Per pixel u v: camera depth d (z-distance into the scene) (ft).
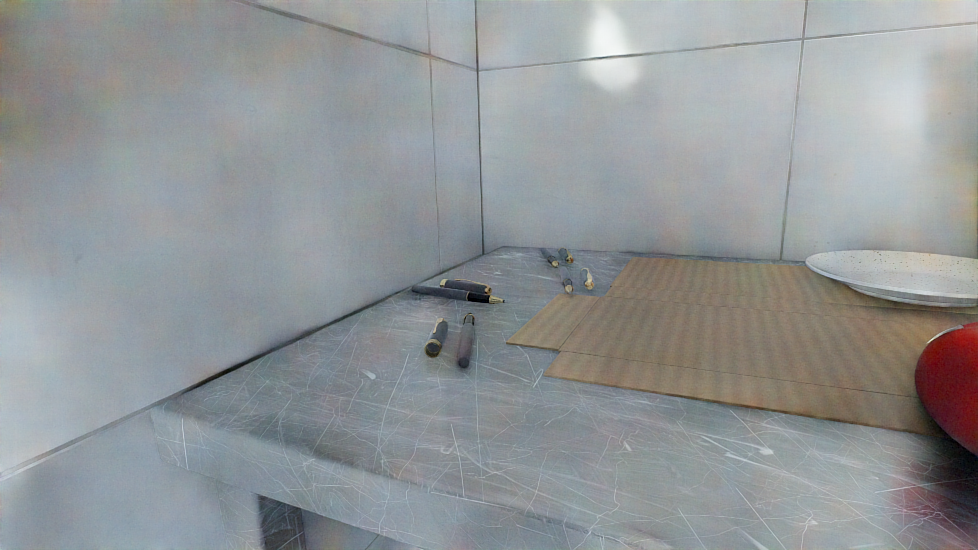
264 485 0.967
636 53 2.358
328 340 1.441
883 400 0.997
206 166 1.307
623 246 2.579
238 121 1.385
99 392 1.110
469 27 2.571
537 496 0.765
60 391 1.041
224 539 1.435
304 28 1.576
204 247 1.318
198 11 1.257
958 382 0.761
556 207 2.676
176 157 1.233
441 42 2.332
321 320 1.736
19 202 0.958
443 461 0.859
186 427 1.030
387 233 2.051
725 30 2.192
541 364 1.236
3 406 0.956
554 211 2.686
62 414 1.047
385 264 2.053
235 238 1.402
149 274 1.193
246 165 1.418
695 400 1.038
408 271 2.212
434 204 2.376
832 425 0.929
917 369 0.850
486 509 0.759
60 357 1.037
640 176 2.470
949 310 1.506
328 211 1.731
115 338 1.133
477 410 1.025
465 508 0.775
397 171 2.085
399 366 1.250
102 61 1.070
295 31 1.544
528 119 2.633
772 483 0.776
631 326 1.457
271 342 1.543
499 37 2.600
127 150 1.129
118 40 1.096
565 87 2.521
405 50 2.085
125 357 1.155
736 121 2.252
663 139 2.391
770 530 0.681
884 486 0.760
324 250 1.726
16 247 0.958
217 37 1.309
